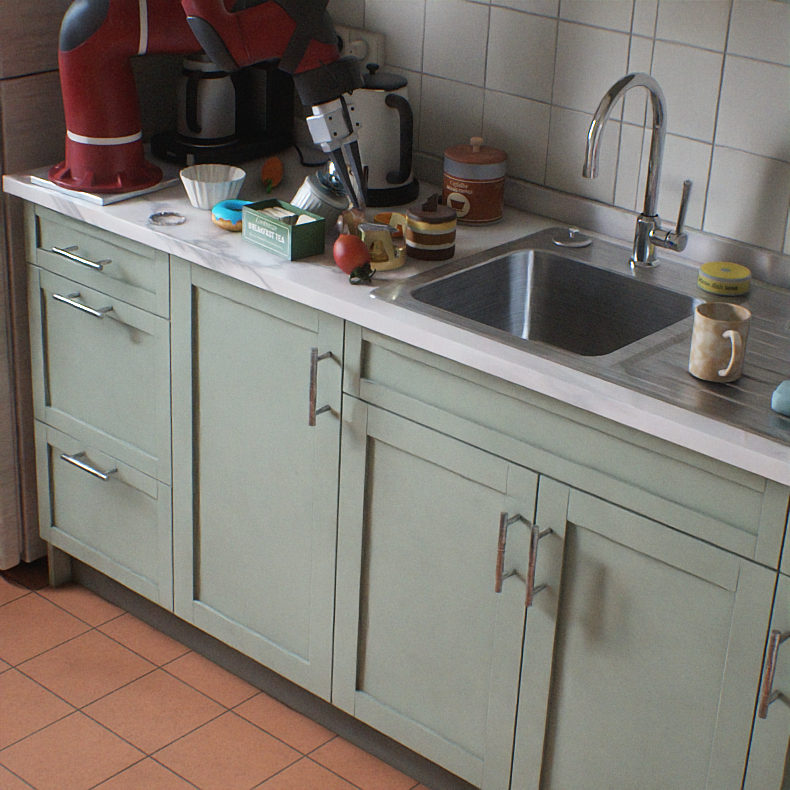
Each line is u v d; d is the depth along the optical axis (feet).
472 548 8.393
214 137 10.400
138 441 10.081
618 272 8.899
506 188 9.890
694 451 7.248
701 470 7.284
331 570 9.155
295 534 9.318
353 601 9.104
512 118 9.776
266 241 8.951
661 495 7.475
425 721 9.025
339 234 9.285
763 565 7.195
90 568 11.199
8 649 10.579
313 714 9.992
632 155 9.279
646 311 8.825
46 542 11.419
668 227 9.190
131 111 9.672
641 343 7.955
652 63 9.019
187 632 10.641
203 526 9.883
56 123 10.360
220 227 9.255
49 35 10.110
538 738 8.429
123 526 10.454
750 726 7.478
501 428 8.020
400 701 9.119
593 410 7.430
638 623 7.787
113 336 9.944
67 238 9.973
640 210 9.349
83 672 10.379
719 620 7.457
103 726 9.868
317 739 9.847
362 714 9.336
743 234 8.942
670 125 9.054
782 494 7.002
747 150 8.777
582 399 7.455
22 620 10.901
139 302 9.633
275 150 10.696
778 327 8.295
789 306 8.523
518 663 8.370
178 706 10.091
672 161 9.112
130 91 9.642
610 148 9.366
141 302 9.620
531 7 9.454
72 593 11.242
